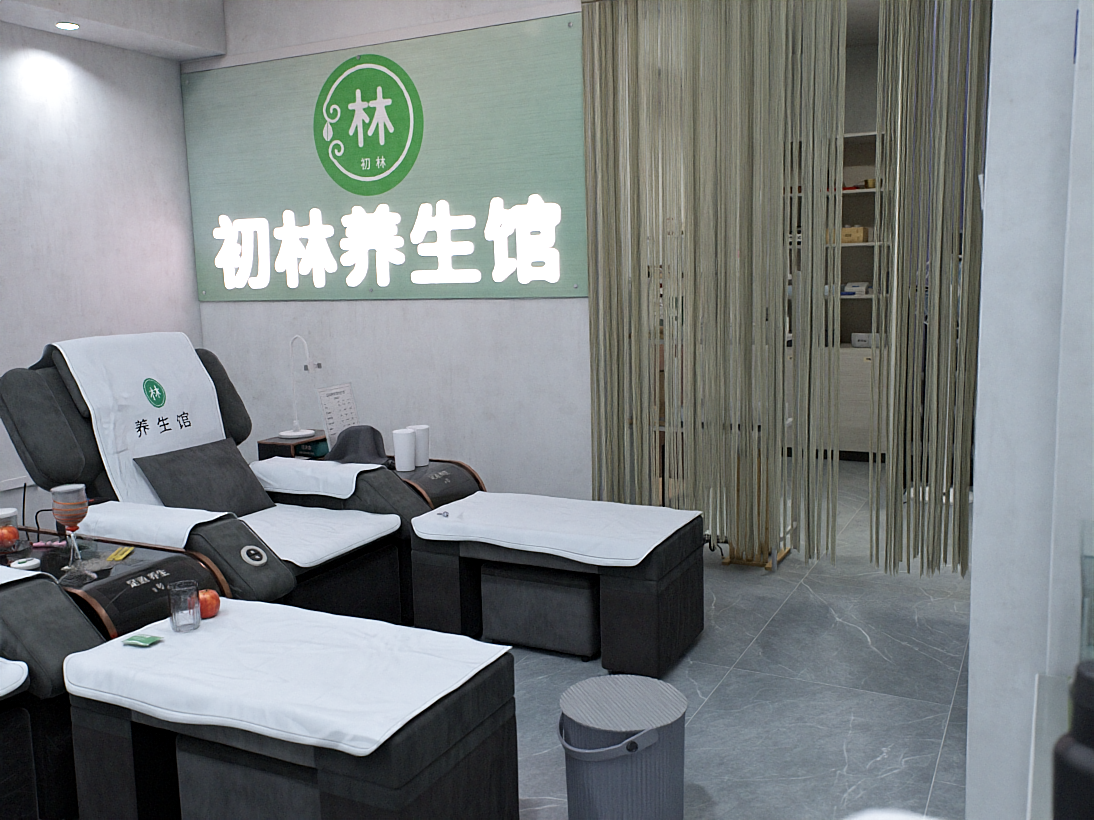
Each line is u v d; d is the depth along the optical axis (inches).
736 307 139.18
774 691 108.97
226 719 71.97
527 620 120.22
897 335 129.19
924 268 127.08
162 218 180.32
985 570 64.69
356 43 163.98
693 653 120.09
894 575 133.99
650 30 138.99
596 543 111.51
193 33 170.41
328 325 175.18
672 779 80.00
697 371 142.51
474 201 157.44
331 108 167.85
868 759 93.82
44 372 122.16
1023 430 62.52
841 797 87.34
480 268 158.60
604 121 143.93
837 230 131.06
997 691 65.39
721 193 137.61
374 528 122.28
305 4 167.99
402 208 163.96
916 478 131.05
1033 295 61.24
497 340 159.52
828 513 136.54
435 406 166.91
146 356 130.82
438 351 165.11
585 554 111.52
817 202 131.65
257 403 185.53
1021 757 65.28
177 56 178.33
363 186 167.00
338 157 168.57
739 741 97.84
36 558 102.92
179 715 74.06
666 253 142.31
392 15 160.36
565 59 146.98
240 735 73.13
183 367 134.93
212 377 141.36
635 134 142.19
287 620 88.46
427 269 163.32
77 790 82.89
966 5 120.52
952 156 123.54
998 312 62.26
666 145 140.31
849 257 239.66
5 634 83.70
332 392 148.65
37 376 118.83
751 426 140.08
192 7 170.05
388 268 166.87
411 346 167.52
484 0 152.37
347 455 145.49
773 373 146.65
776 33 131.23
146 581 96.19
